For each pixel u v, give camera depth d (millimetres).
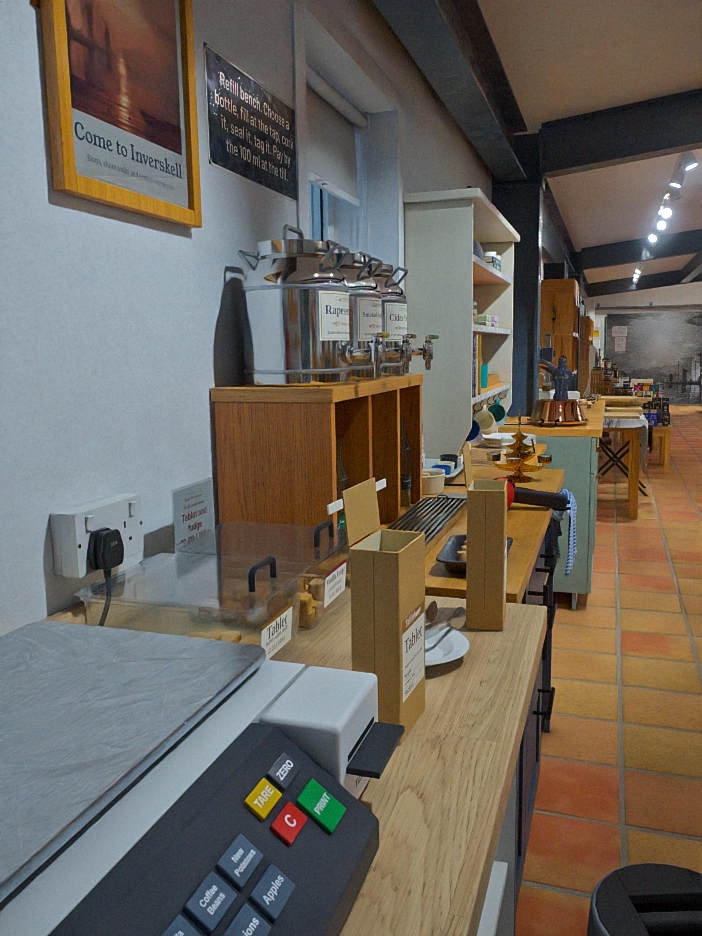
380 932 523
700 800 2187
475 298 3609
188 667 668
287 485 1344
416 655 803
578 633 3464
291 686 669
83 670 665
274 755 572
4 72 891
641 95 3819
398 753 753
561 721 2659
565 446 3659
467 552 1065
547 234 6173
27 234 934
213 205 1363
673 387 15973
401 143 2505
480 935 1082
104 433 1089
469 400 2584
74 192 986
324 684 671
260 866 483
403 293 1773
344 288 1371
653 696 2835
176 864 449
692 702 2782
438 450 2643
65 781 493
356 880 530
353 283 1524
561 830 2061
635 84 3645
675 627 3518
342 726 603
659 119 3948
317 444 1315
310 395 1306
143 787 515
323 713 618
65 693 621
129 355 1139
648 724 2630
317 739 599
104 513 1028
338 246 1340
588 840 2018
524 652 995
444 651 988
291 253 1340
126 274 1126
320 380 1349
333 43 1912
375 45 2231
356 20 2065
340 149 2347
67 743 541
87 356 1048
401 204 2529
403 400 1915
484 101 2787
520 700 861
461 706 849
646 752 2447
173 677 648
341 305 1367
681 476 7487
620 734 2567
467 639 994
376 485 834
